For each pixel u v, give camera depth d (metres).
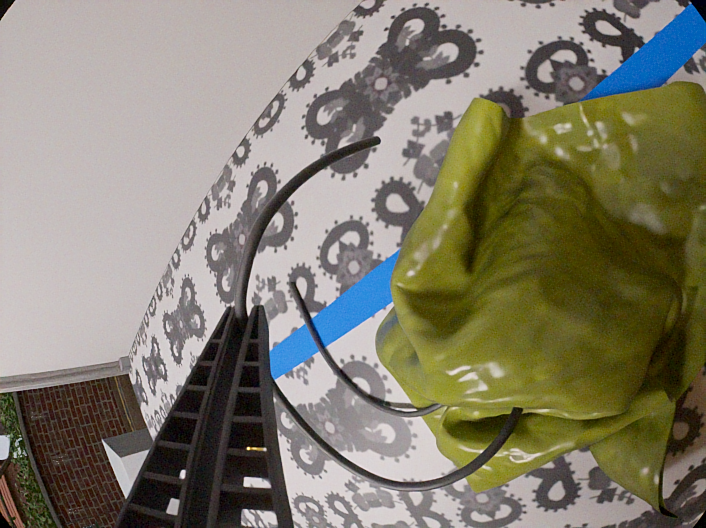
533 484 0.163
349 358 0.252
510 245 0.128
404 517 0.222
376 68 0.228
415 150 0.213
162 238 0.395
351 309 0.249
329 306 0.261
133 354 0.624
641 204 0.122
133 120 0.227
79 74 0.154
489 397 0.108
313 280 0.271
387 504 0.233
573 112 0.136
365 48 0.233
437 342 0.126
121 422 2.791
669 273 0.116
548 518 0.151
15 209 0.197
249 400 0.090
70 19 0.111
